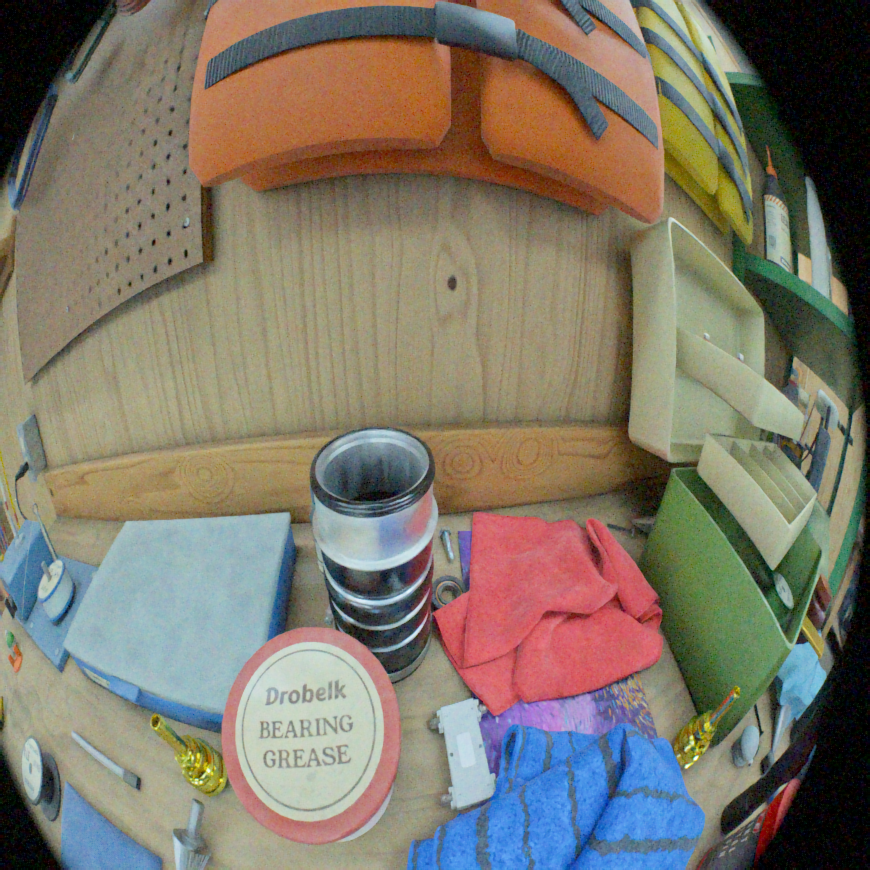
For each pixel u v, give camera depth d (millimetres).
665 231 172
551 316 302
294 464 320
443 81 128
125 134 115
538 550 304
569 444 346
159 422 298
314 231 247
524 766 141
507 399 340
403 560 161
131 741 119
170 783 112
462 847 98
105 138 99
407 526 159
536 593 233
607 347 321
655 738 133
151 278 207
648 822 59
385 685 140
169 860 65
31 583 130
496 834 98
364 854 116
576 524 330
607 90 108
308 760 108
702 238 242
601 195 176
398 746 116
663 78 94
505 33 95
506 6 88
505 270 280
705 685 127
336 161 204
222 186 207
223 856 90
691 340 178
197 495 321
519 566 280
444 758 167
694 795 77
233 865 88
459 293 287
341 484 208
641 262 222
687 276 236
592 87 110
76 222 129
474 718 176
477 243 267
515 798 110
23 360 149
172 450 302
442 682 212
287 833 78
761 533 97
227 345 279
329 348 297
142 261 196
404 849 119
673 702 149
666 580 209
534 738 149
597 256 272
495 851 91
